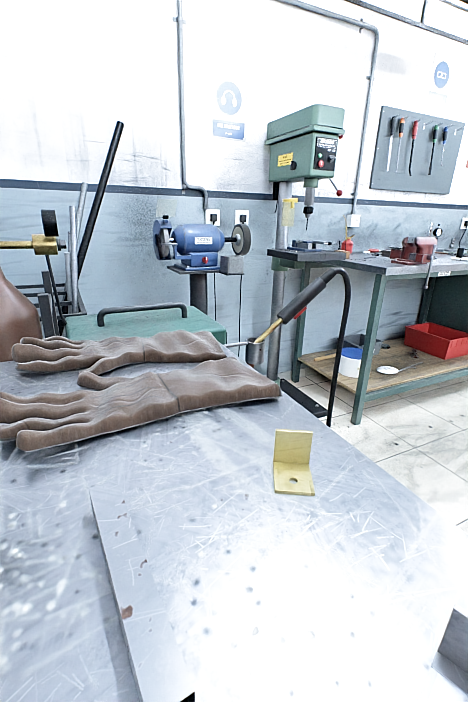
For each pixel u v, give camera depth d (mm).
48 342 641
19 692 201
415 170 2399
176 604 248
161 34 1540
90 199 1634
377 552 291
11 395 451
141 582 237
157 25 1524
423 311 2890
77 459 392
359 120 2103
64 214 1609
